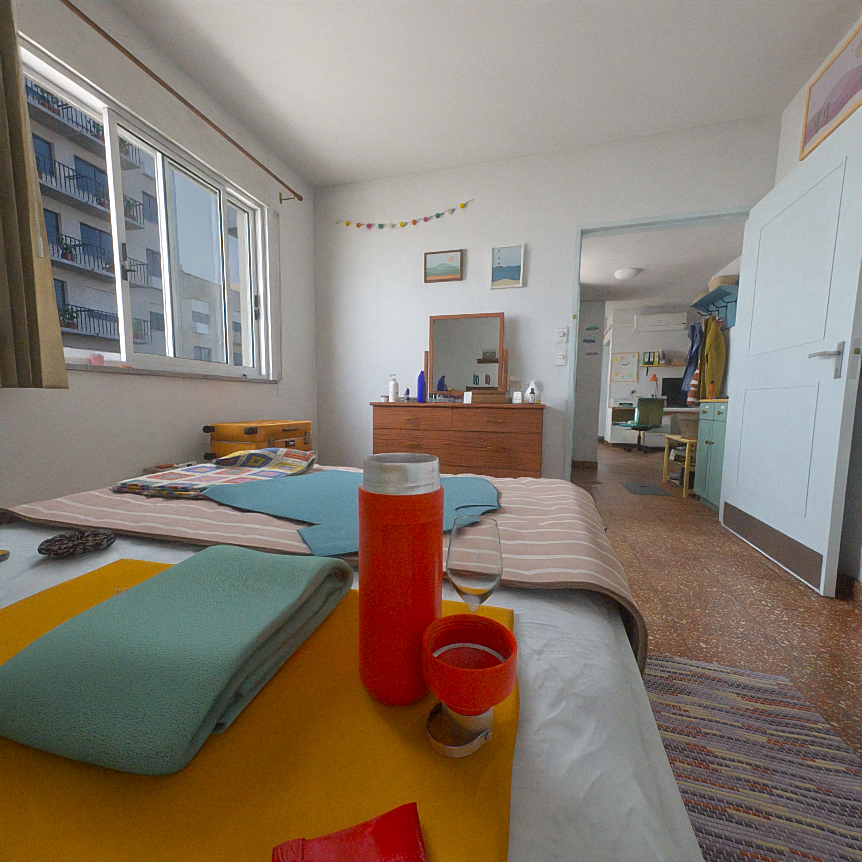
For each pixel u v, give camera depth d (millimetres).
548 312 2875
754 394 2320
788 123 2353
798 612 1591
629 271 3610
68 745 320
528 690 418
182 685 344
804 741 978
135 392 1953
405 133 2612
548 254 2842
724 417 2854
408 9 1804
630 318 7376
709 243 3050
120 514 953
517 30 1897
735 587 1792
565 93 2270
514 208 2879
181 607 457
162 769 304
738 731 1003
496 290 2963
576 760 341
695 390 3688
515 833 280
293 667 440
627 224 2686
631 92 2263
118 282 1910
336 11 1819
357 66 2105
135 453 1964
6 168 1352
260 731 357
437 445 2702
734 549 2257
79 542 739
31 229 1491
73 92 1761
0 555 722
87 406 1757
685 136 2561
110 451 1854
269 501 1027
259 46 2004
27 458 1568
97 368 1760
